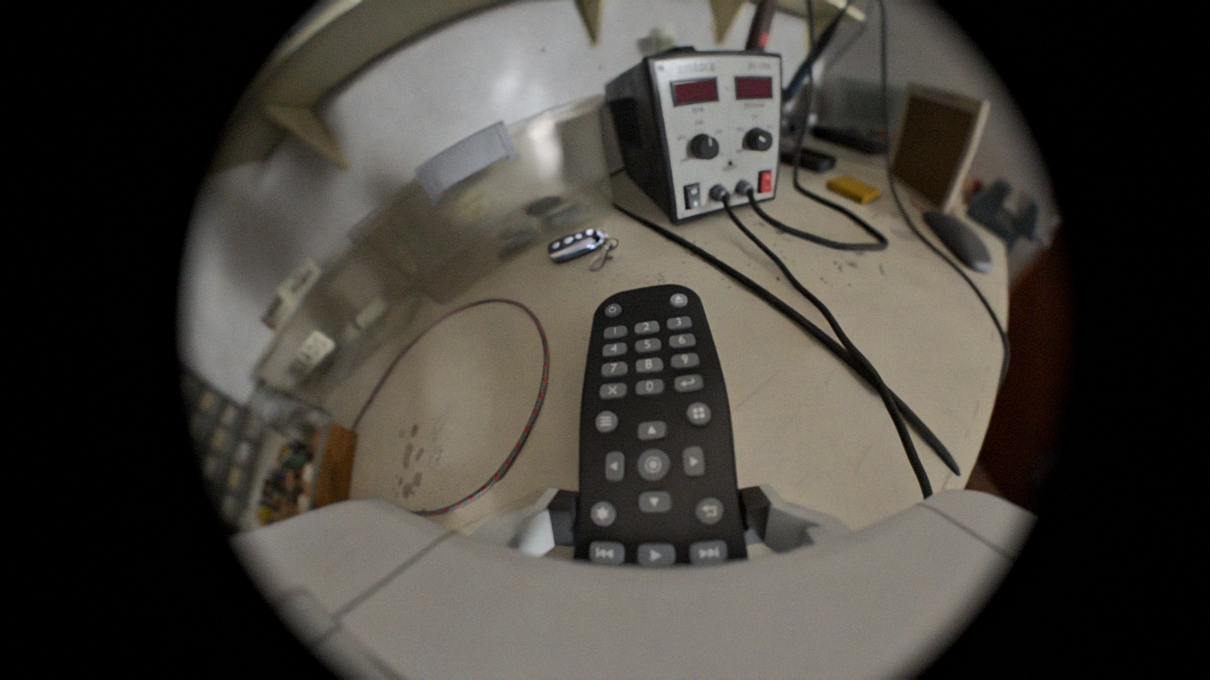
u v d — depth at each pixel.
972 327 0.085
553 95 0.288
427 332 0.229
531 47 0.220
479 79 0.223
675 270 0.190
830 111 0.463
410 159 0.247
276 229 0.156
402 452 0.139
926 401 0.080
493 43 0.193
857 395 0.099
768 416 0.108
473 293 0.249
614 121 0.262
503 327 0.197
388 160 0.228
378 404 0.179
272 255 0.167
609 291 0.192
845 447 0.087
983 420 0.055
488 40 0.187
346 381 0.226
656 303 0.134
